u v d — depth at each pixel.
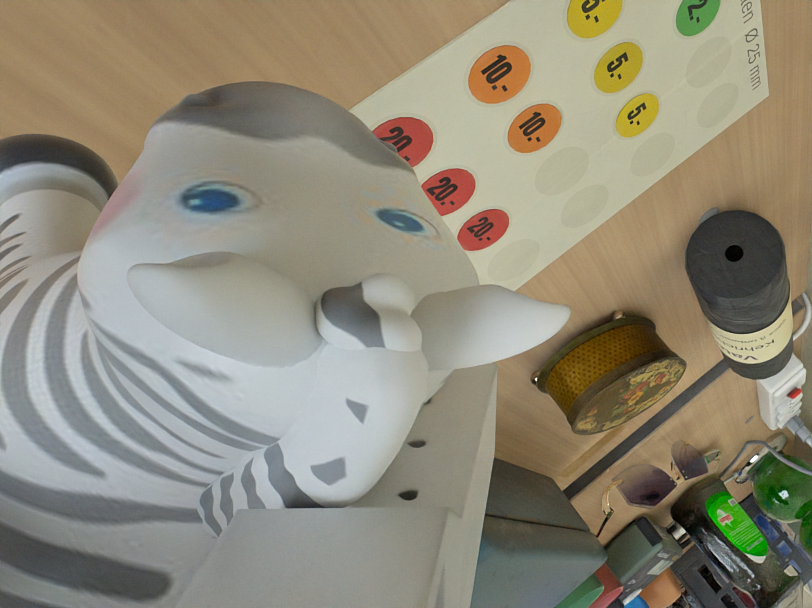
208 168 0.065
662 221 0.425
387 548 0.061
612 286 0.442
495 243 0.329
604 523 0.778
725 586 1.599
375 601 0.056
